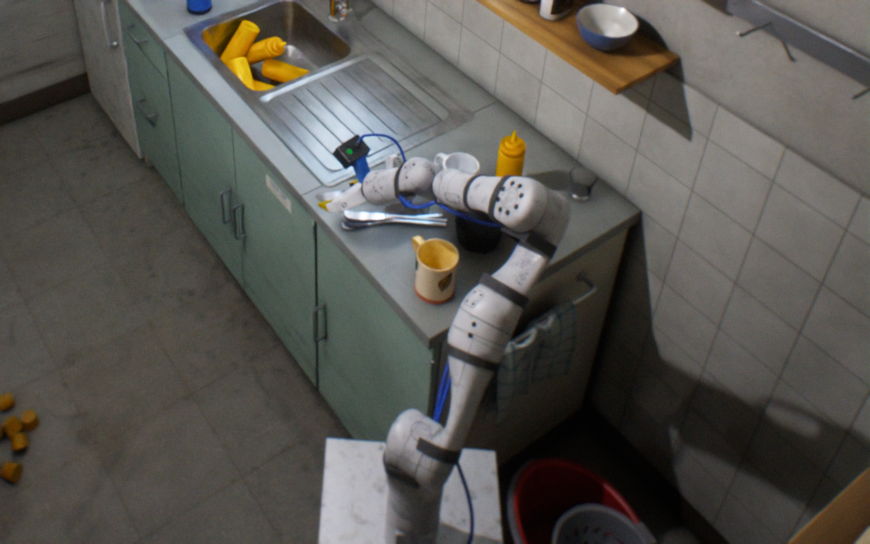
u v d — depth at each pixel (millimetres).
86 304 3006
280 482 2511
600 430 2582
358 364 2296
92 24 3464
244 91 2536
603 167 2221
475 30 2481
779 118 1762
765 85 1765
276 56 2803
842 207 1699
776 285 1888
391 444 1467
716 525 2290
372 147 2353
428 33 2679
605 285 2254
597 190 2211
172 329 2922
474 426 2220
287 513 2442
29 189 3439
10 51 3607
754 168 1840
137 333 2911
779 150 1776
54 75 3775
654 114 2024
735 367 2061
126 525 2423
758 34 1742
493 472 1745
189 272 3108
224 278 3084
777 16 1682
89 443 2612
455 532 1655
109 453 2587
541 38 1982
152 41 2892
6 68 3633
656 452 2401
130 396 2731
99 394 2738
